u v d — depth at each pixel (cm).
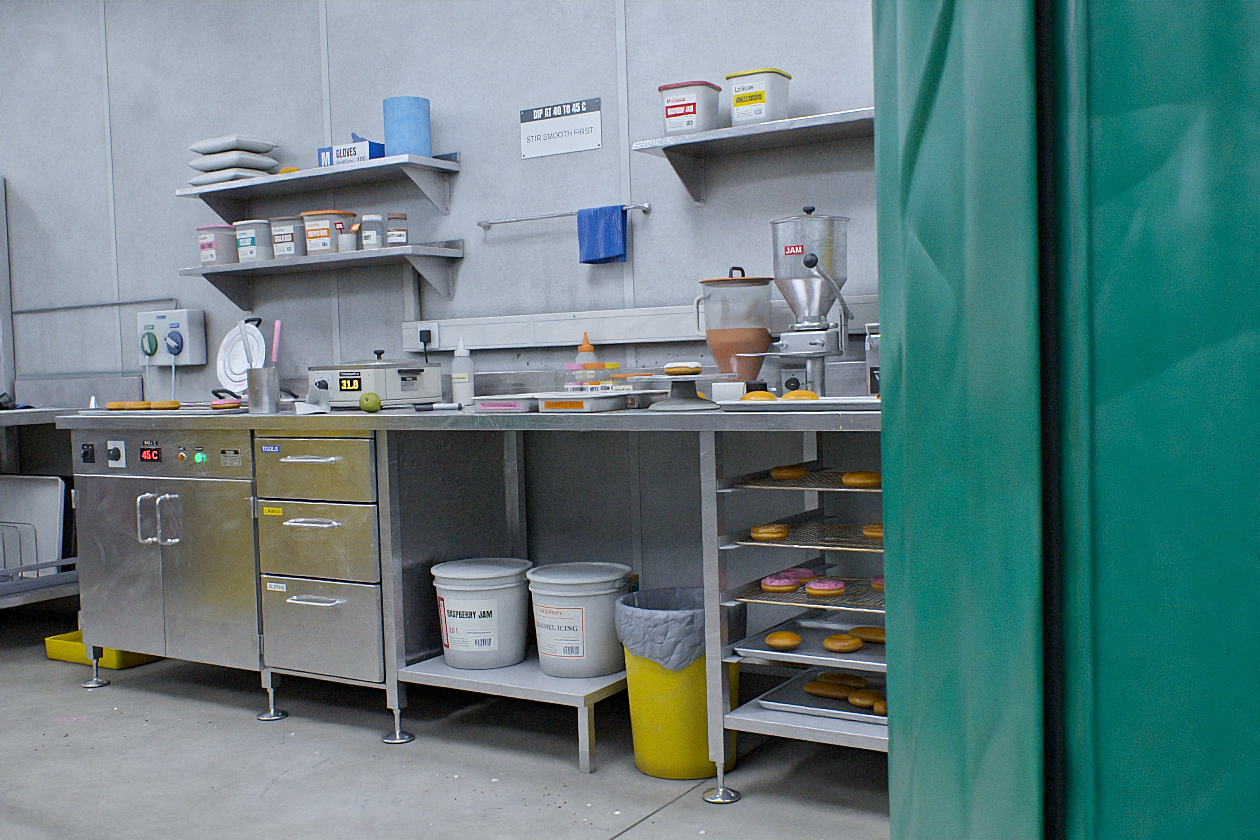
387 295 423.9
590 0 373.9
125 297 498.8
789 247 305.7
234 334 452.4
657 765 304.0
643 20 364.6
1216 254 50.2
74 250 514.8
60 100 514.2
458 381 382.5
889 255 95.4
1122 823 51.6
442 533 359.5
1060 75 52.5
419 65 410.8
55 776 320.4
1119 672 51.4
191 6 468.4
